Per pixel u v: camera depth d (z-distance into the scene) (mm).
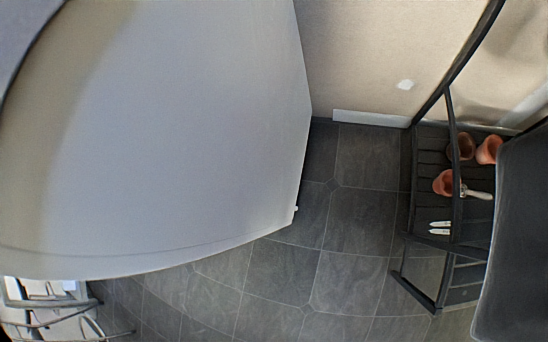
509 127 559
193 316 575
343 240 654
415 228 529
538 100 353
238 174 227
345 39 459
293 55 424
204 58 148
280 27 320
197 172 153
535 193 83
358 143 806
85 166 64
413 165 627
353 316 501
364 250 619
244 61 214
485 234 265
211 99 165
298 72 490
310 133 868
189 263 700
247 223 263
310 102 745
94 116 69
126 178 88
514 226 100
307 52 534
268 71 290
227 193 204
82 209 59
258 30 239
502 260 95
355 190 728
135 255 88
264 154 309
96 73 67
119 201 82
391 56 468
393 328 432
